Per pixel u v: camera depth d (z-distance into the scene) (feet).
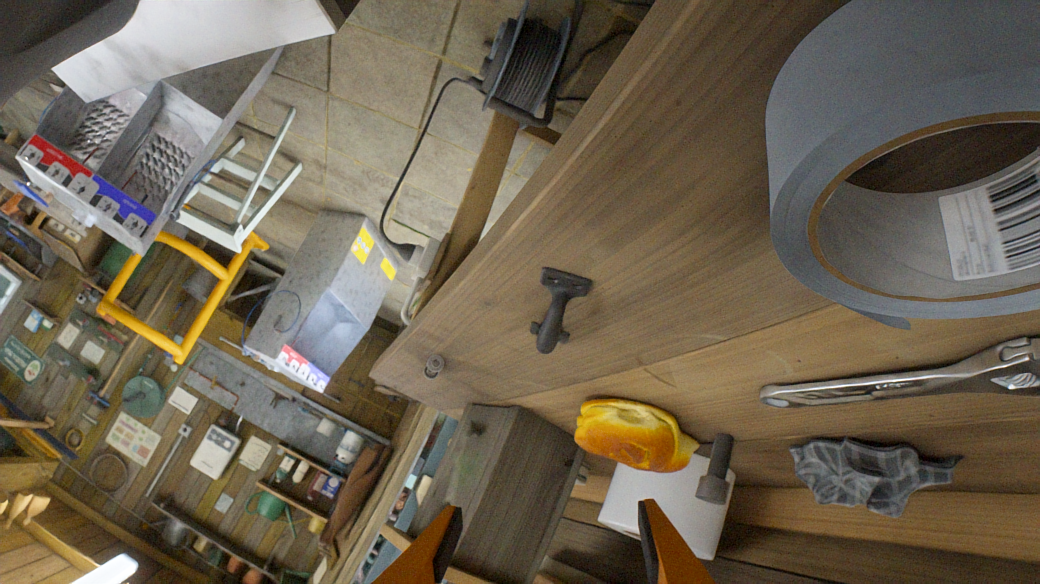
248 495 11.814
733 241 0.558
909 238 0.296
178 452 12.378
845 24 0.247
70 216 6.795
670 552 0.272
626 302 0.858
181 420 12.740
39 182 4.426
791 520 1.019
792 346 0.629
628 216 0.665
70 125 4.755
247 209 6.521
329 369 8.046
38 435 12.691
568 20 2.690
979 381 0.339
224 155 7.033
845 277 0.324
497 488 1.794
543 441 1.884
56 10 1.010
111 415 12.875
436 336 1.688
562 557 2.339
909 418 0.528
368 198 7.125
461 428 2.267
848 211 0.350
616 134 0.557
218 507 11.710
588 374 1.260
